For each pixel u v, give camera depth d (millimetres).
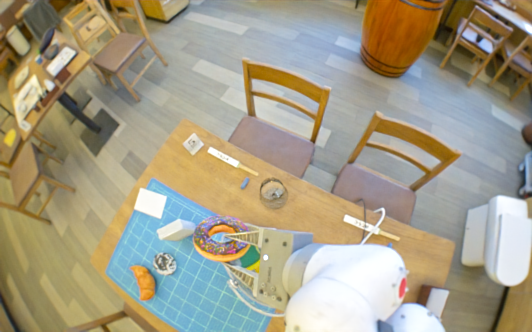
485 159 1476
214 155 808
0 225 957
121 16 1621
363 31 1819
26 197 893
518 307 597
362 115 1736
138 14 1503
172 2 2267
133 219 660
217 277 577
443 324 835
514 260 687
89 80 2005
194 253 616
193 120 1722
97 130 1604
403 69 1827
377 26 1591
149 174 762
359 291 132
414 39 1486
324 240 649
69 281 914
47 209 1201
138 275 516
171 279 558
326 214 696
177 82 1938
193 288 549
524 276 609
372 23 1628
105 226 1221
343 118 1724
